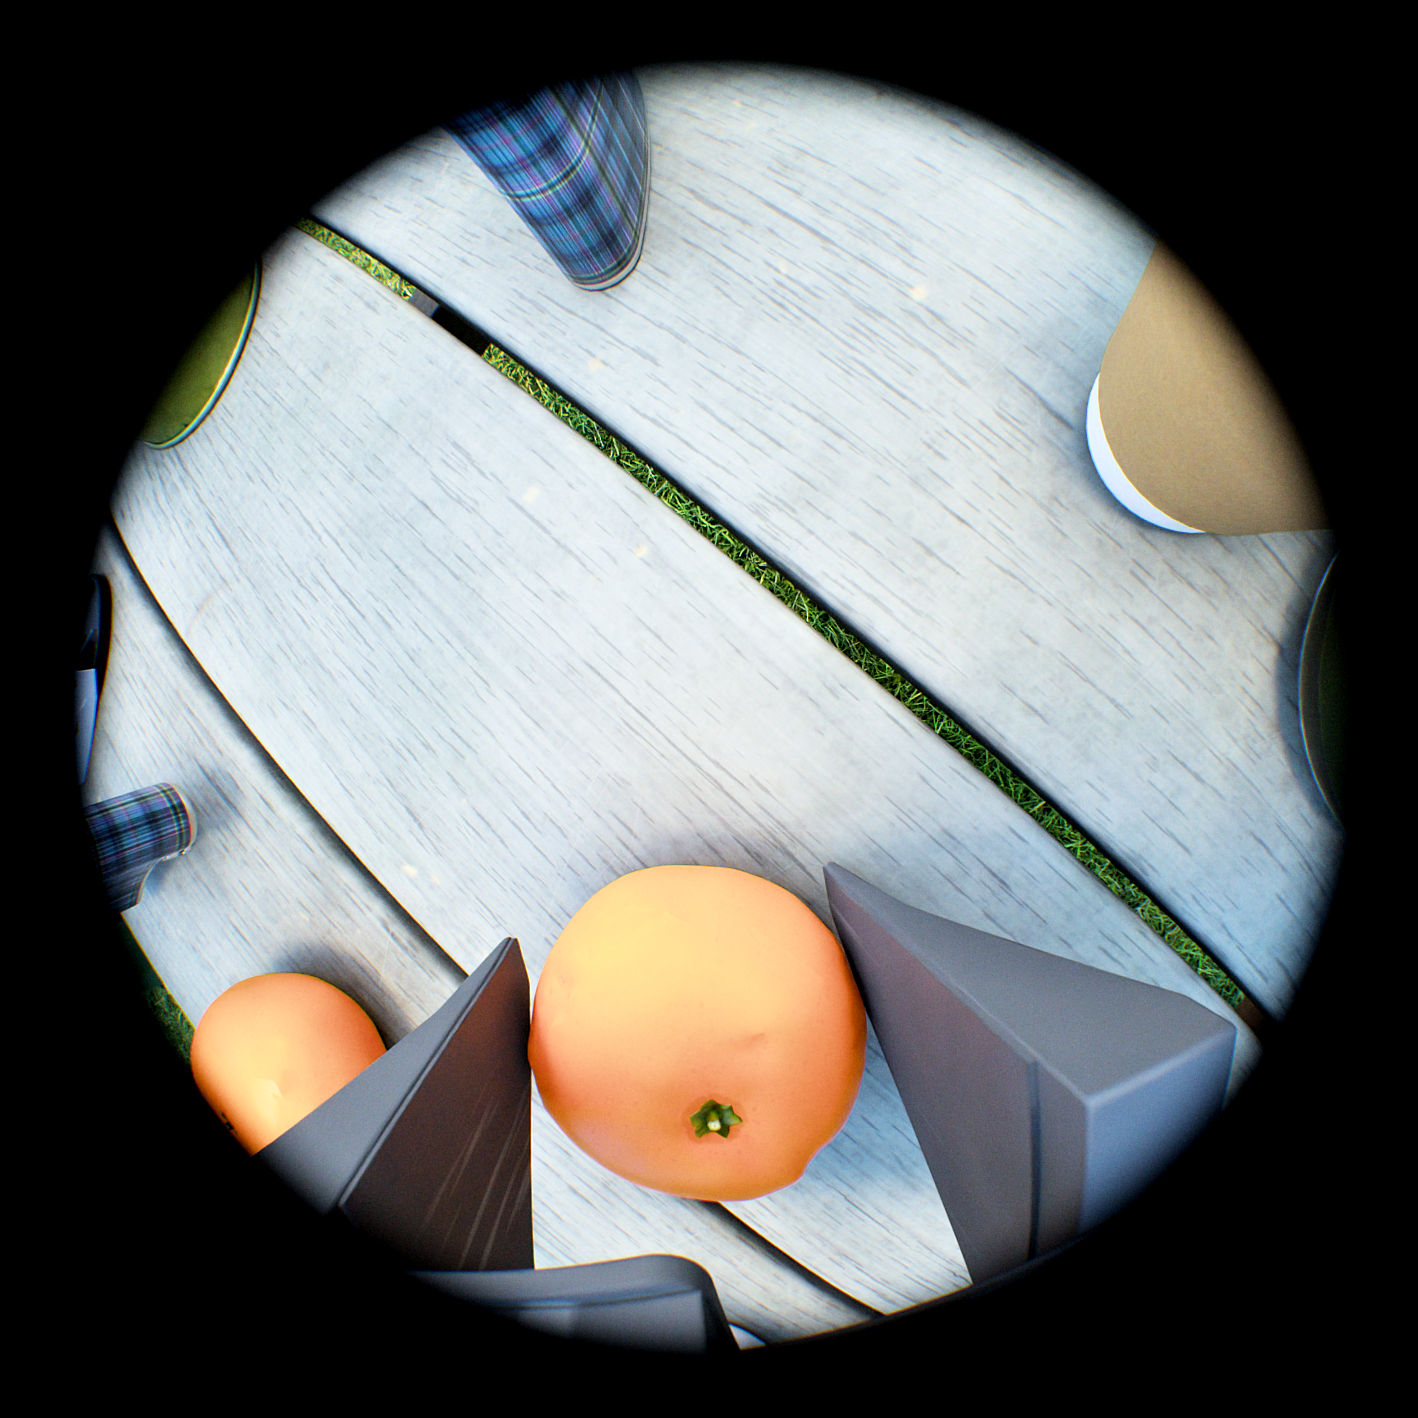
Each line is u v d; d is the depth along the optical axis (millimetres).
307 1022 136
